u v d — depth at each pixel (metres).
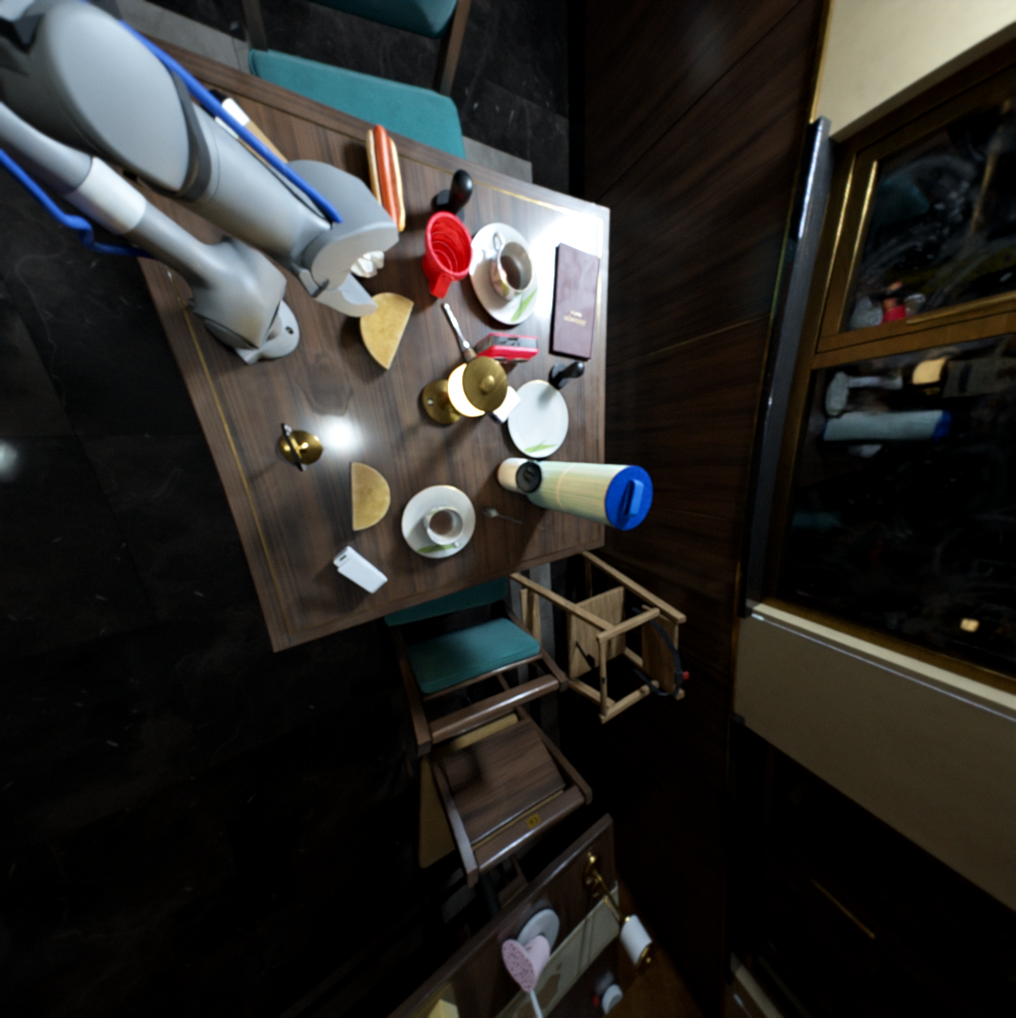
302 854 1.533
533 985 1.078
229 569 1.206
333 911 1.658
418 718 0.763
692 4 1.075
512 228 0.720
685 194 1.155
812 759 1.159
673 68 1.141
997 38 0.701
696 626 1.395
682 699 1.542
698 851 1.664
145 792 1.228
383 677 1.556
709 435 1.198
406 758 1.637
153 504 1.091
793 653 1.130
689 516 1.319
